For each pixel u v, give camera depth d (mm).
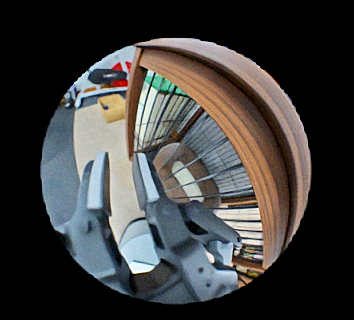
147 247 230
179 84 80
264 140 51
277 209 54
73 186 313
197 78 61
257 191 75
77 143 391
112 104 619
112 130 597
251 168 74
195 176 661
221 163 663
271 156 51
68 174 305
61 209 202
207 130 613
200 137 696
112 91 722
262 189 69
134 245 212
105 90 574
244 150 73
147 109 408
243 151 74
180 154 577
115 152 563
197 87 69
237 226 996
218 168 708
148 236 251
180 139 865
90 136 471
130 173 578
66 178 288
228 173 650
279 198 51
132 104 207
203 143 704
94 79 313
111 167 516
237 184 619
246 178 534
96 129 514
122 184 523
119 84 637
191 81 68
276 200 55
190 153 614
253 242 1226
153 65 76
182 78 71
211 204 565
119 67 391
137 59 72
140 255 202
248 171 78
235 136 74
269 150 50
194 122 621
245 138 66
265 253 69
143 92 350
